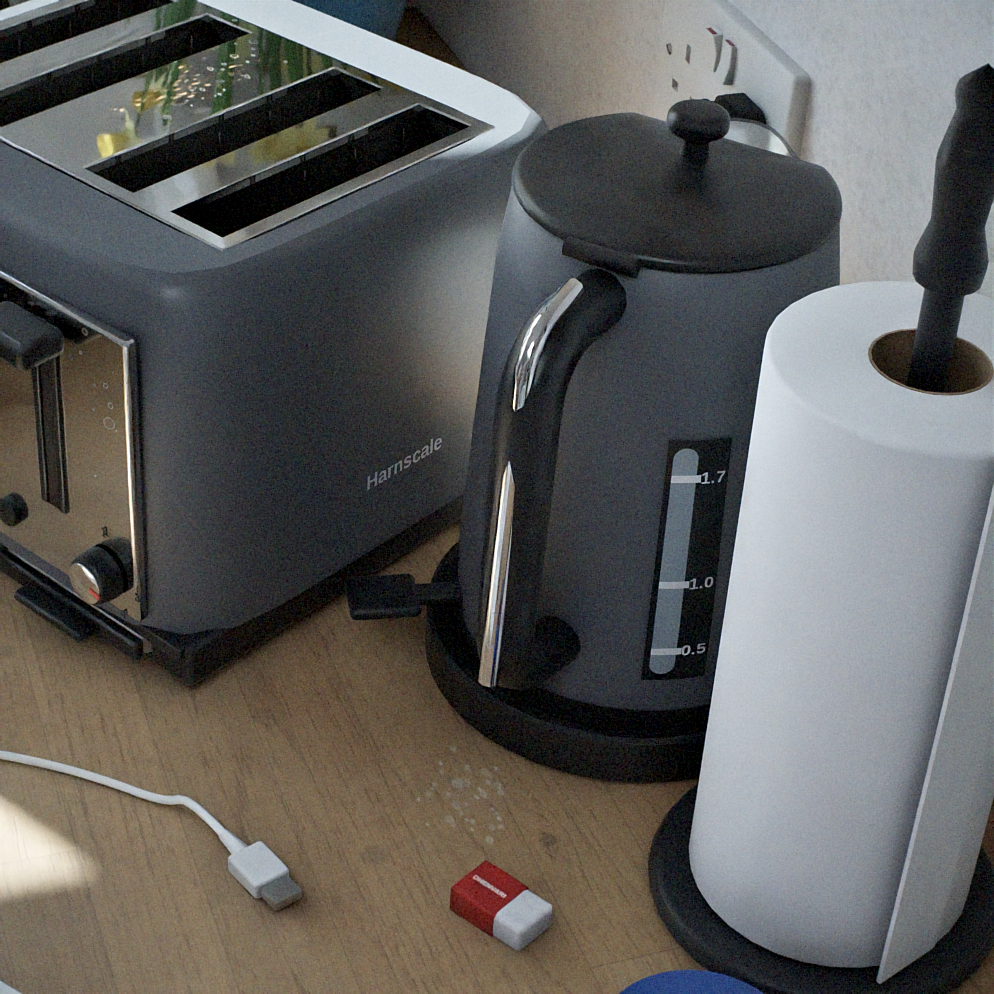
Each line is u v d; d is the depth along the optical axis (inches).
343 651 36.83
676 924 31.63
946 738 28.10
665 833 33.05
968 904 32.14
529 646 31.64
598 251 30.26
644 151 32.42
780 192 31.74
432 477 38.07
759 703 29.12
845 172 38.38
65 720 34.92
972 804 29.75
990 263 33.66
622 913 32.21
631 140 32.75
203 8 40.44
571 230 30.72
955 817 29.51
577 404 31.71
